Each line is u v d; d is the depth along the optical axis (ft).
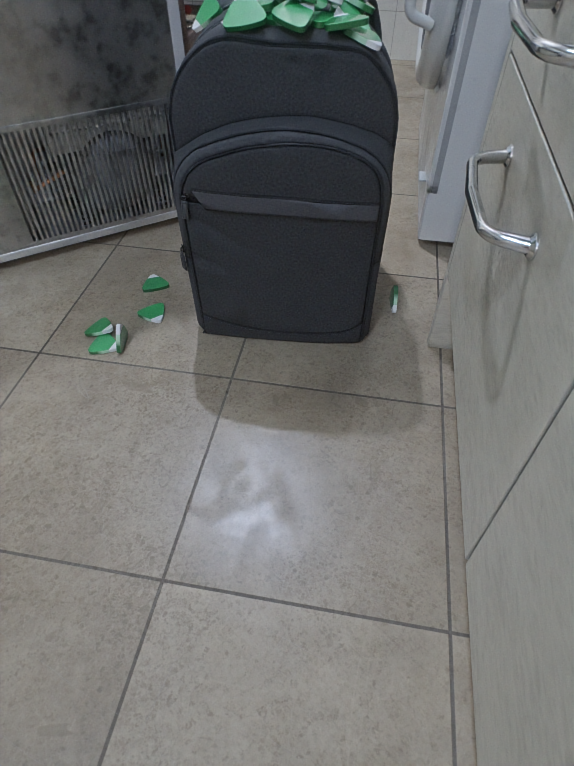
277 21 1.934
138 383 2.681
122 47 2.862
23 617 1.891
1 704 1.704
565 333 1.020
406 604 1.930
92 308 3.091
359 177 2.126
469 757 1.615
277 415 2.541
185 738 1.644
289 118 2.088
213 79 2.037
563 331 1.031
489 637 1.226
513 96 1.686
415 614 1.906
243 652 1.815
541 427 1.079
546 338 1.117
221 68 2.008
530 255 1.266
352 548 2.078
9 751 1.618
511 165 1.597
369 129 2.129
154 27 2.874
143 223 3.589
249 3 1.927
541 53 1.020
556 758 0.833
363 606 1.924
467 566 1.493
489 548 1.314
